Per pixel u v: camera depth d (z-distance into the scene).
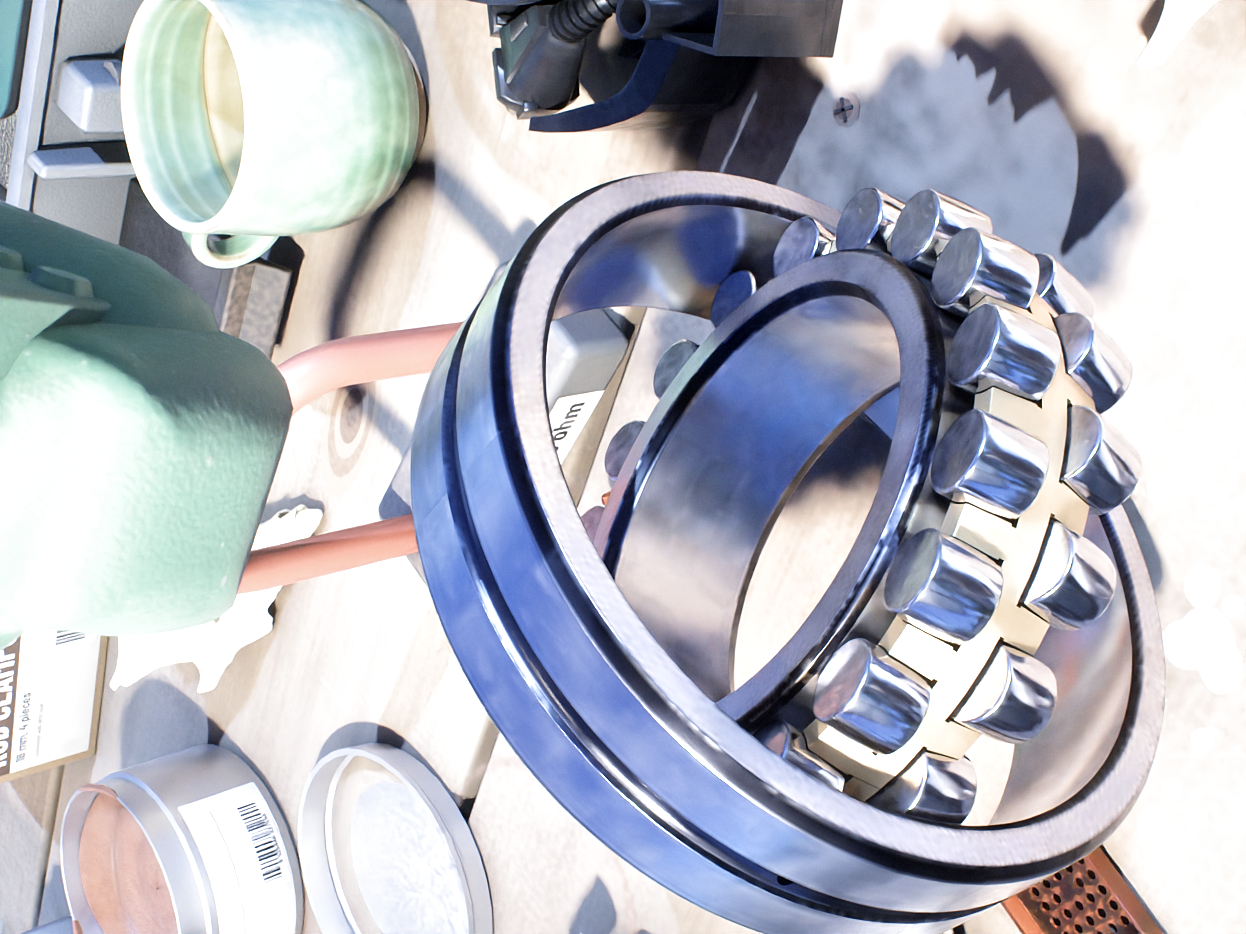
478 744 0.531
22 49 0.604
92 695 0.705
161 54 0.476
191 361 0.078
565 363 0.430
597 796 0.260
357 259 0.525
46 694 0.687
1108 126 0.336
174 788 0.606
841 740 0.259
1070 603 0.256
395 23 0.491
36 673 0.678
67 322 0.077
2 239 0.082
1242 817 0.343
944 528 0.255
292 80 0.438
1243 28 0.313
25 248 0.081
